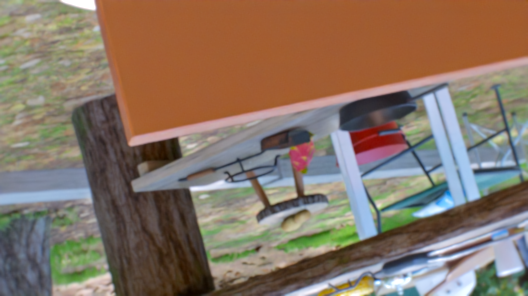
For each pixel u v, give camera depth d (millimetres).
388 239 3097
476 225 2921
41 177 4690
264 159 3858
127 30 108
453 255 3048
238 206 6924
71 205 5550
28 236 5470
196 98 108
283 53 111
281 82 110
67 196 4873
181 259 3858
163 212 3877
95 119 3922
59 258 6686
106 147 3905
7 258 5458
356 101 3349
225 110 108
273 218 5019
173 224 3880
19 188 4592
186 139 4860
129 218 3857
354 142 4728
